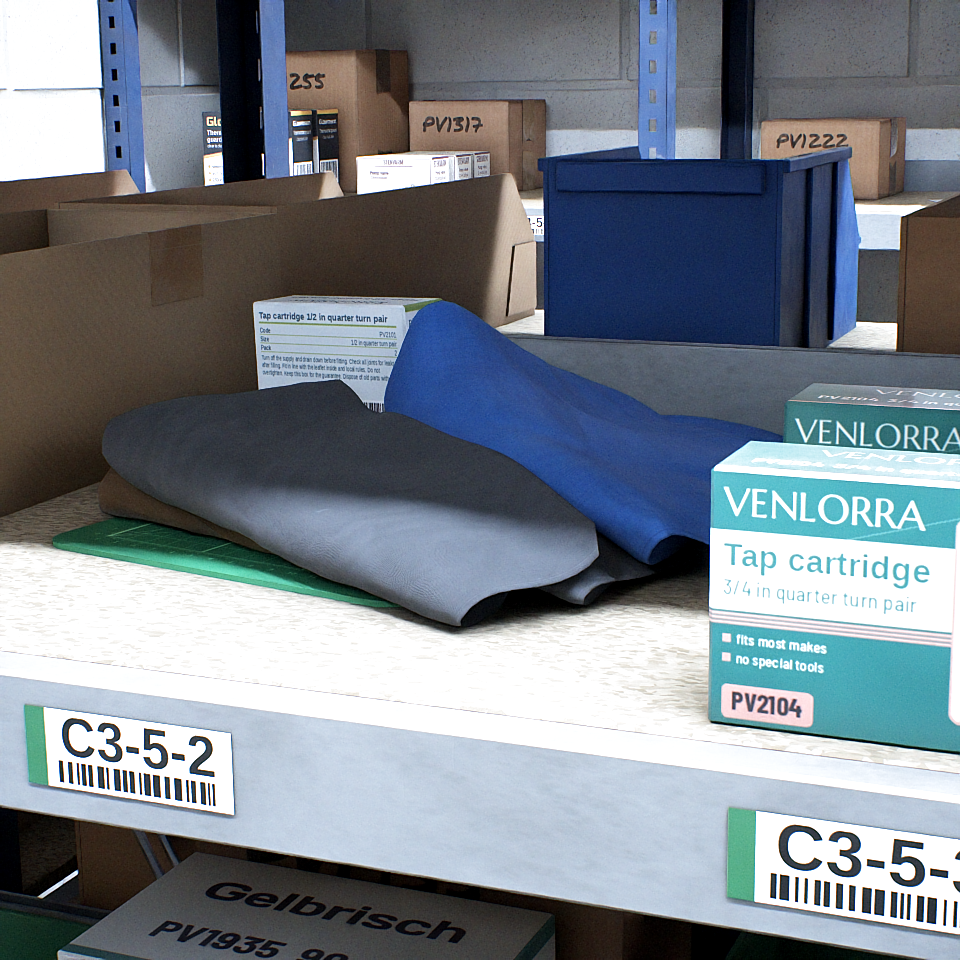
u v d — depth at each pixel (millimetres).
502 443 713
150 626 631
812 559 507
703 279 1122
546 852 525
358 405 786
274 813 558
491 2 3001
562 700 551
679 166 1107
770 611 515
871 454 526
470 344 785
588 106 2974
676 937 951
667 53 2445
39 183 1383
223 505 688
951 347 917
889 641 503
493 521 646
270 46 1478
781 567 511
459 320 795
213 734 560
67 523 778
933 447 596
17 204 1361
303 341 928
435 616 619
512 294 1376
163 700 566
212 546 727
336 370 919
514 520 647
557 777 518
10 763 594
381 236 1171
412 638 613
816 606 510
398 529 643
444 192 1255
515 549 634
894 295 2847
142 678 578
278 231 998
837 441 608
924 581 496
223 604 656
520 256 1386
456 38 3037
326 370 923
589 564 629
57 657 601
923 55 2758
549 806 521
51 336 815
